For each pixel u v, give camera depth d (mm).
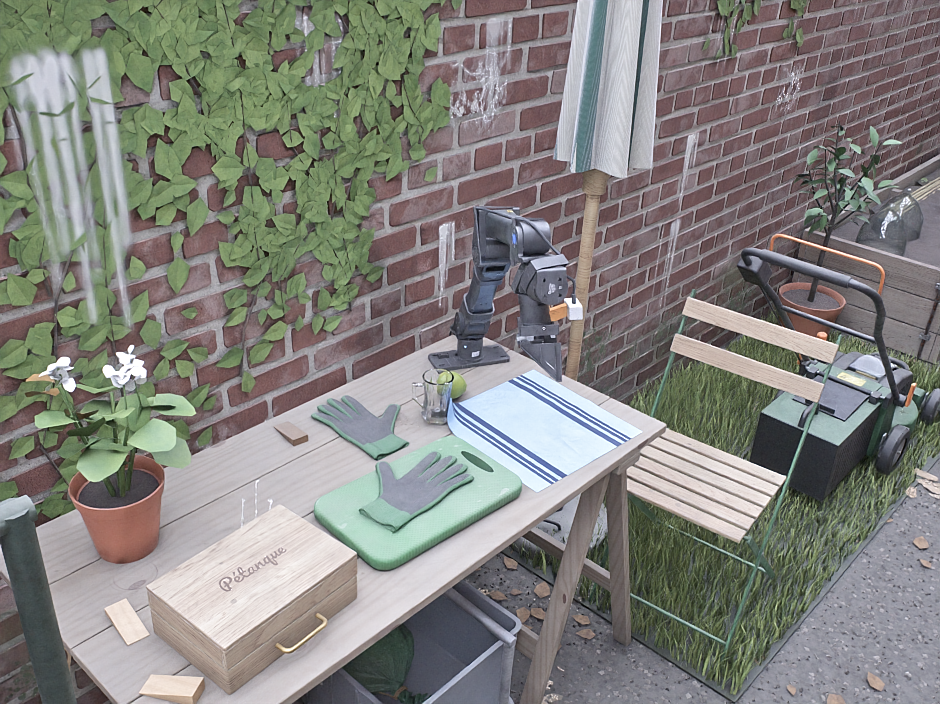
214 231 1754
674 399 3375
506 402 2026
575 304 1662
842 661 2412
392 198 2088
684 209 3176
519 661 2355
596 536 2705
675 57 2762
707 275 3521
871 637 2492
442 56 2040
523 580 2617
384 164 2019
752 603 2534
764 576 2634
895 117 4485
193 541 1588
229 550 1434
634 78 2051
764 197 3649
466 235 2334
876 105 4212
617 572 2225
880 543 2837
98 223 1571
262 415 2030
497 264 1887
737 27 2967
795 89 3494
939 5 4356
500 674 1887
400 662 1997
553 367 1665
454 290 2384
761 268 2550
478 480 1732
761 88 3280
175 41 1547
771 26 3153
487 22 2107
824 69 3632
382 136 1982
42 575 1067
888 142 3472
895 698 2315
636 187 2874
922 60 4470
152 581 1500
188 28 1555
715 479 2301
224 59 1629
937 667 2411
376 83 1914
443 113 2096
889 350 3961
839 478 2973
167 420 1839
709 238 3412
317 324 2046
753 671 2357
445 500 1675
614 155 2132
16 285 1499
